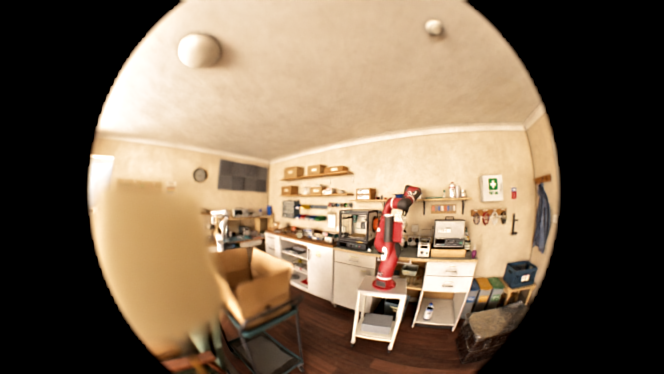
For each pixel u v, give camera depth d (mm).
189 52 487
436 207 1690
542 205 551
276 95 1281
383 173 2157
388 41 646
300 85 1162
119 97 446
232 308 626
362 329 1108
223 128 1816
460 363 441
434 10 314
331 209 2640
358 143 2401
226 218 2021
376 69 929
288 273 813
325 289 1957
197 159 2356
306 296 2098
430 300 1498
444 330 962
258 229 3238
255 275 1058
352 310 1701
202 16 321
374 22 522
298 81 1108
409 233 1887
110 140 827
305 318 1564
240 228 2951
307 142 2579
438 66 731
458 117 1317
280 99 1353
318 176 2704
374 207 2211
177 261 158
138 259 100
